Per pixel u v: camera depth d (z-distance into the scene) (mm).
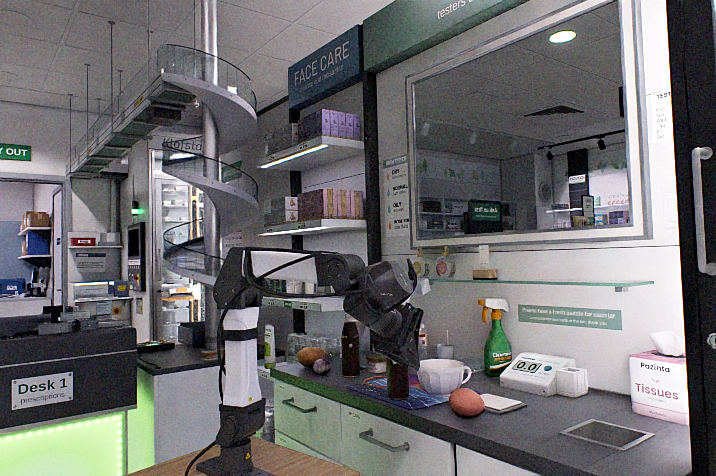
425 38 1729
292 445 1573
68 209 5266
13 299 6070
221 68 4324
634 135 1215
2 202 7995
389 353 958
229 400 1025
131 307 5145
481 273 1496
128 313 5160
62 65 4165
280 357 2550
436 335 1763
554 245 1408
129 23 3492
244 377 1024
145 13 3339
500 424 1061
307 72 2335
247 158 3050
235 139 2794
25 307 6138
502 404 1164
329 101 2299
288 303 2048
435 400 1242
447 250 1724
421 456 1124
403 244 1900
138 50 3913
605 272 1295
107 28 3535
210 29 2704
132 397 2155
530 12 1473
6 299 6035
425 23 1729
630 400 1205
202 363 2309
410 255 1869
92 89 4753
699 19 805
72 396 2020
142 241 4726
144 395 2297
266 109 2844
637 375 1104
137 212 4933
